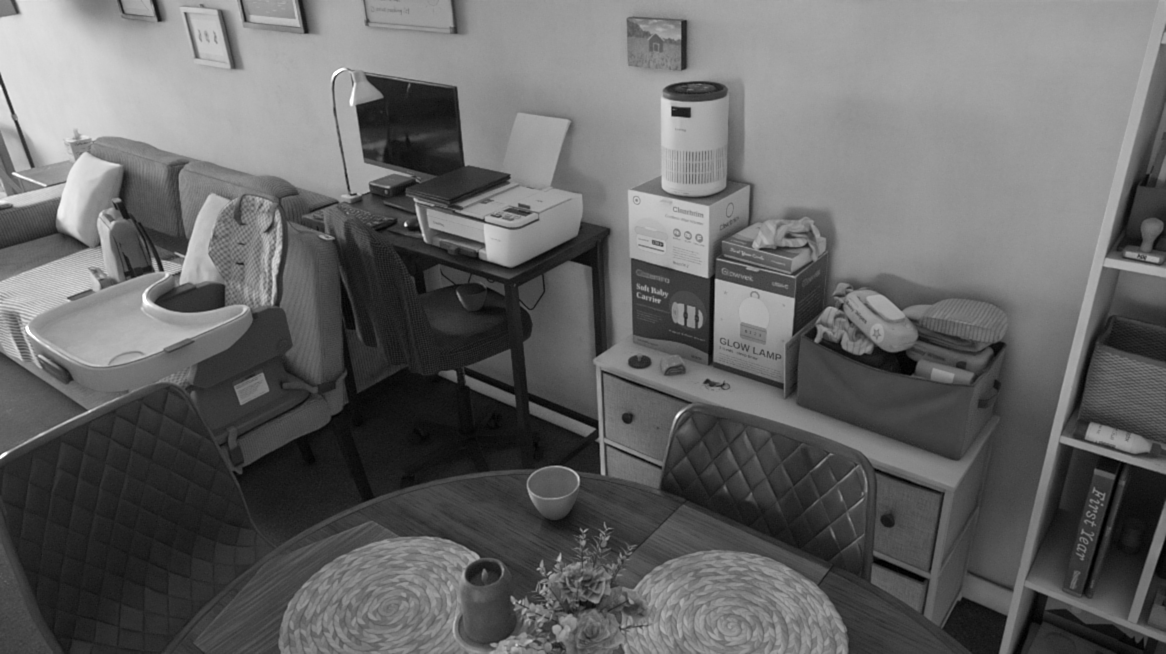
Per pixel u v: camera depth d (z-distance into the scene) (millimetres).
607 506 1644
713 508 1697
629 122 2495
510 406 3377
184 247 4109
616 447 2608
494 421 3223
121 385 2059
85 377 2068
